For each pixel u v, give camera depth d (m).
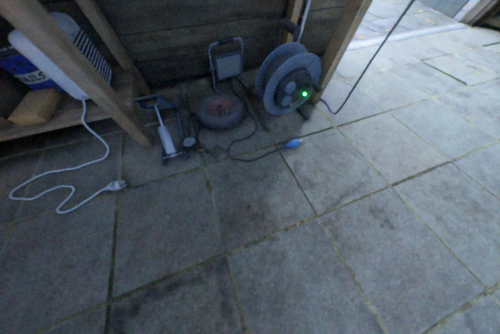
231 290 0.412
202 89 0.897
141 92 0.822
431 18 1.509
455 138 0.692
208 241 0.475
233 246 0.466
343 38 0.556
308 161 0.629
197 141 0.687
